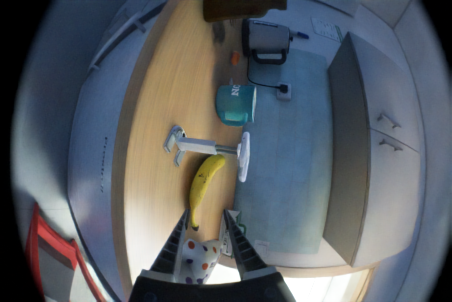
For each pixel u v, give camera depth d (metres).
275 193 0.662
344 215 0.424
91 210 0.161
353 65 0.369
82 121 0.223
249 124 0.722
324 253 0.570
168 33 0.121
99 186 0.152
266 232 0.652
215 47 0.260
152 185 0.142
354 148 0.411
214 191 0.378
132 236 0.106
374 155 0.295
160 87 0.135
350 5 0.505
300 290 1.959
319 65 0.662
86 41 0.256
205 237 0.334
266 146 0.693
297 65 0.693
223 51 0.310
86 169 0.178
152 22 0.162
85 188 0.176
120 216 0.098
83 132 0.207
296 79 0.688
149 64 0.109
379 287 0.360
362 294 0.421
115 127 0.148
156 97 0.132
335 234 0.460
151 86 0.120
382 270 0.391
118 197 0.101
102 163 0.152
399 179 0.244
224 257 0.678
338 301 1.289
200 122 0.253
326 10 0.675
